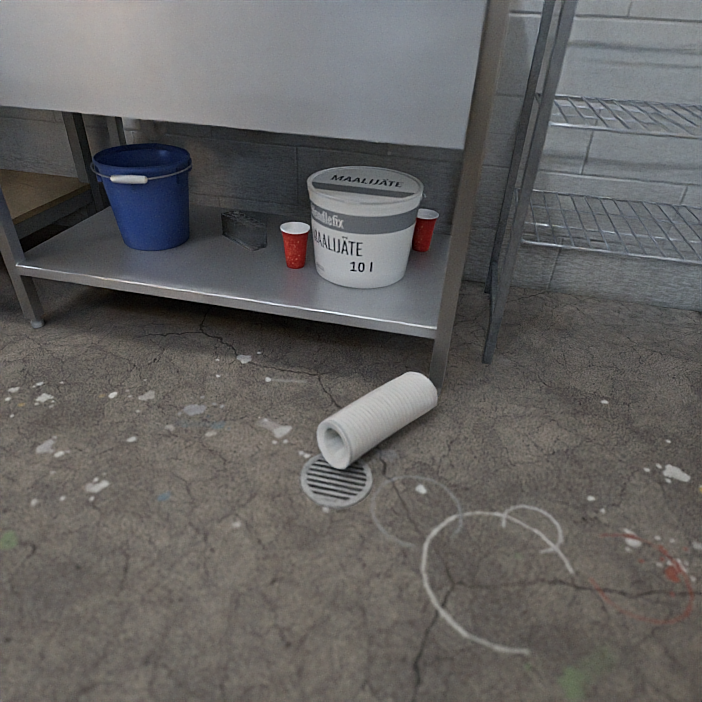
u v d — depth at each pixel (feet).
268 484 3.441
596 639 2.692
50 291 5.424
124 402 4.049
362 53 2.950
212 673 2.484
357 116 3.143
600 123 4.875
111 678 2.448
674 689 2.510
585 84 4.732
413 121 3.089
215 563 2.956
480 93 2.977
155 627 2.650
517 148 4.902
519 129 4.809
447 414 4.089
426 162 5.415
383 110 3.092
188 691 2.417
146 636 2.612
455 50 2.843
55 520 3.146
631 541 3.192
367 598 2.823
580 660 2.602
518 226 3.933
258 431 3.846
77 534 3.073
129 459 3.570
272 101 3.203
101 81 3.370
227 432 3.824
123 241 4.956
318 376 4.422
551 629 2.725
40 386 4.165
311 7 2.881
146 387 4.209
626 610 2.827
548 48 4.644
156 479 3.436
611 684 2.517
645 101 4.492
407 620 2.733
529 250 5.687
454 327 5.166
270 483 3.448
